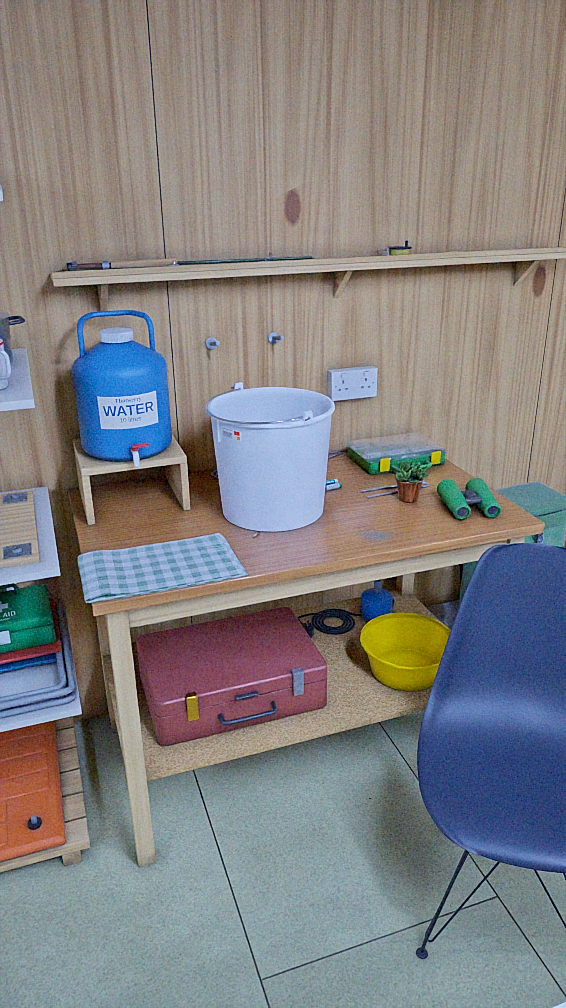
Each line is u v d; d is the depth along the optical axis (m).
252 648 2.038
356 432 2.324
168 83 1.784
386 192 2.063
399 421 2.360
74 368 1.797
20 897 1.814
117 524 1.869
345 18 1.859
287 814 2.040
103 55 1.718
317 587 1.754
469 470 2.527
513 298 2.328
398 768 2.192
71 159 1.777
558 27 2.047
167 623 2.360
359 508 1.944
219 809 2.057
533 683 1.784
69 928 1.739
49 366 1.941
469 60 2.001
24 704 1.776
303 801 2.081
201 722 1.894
